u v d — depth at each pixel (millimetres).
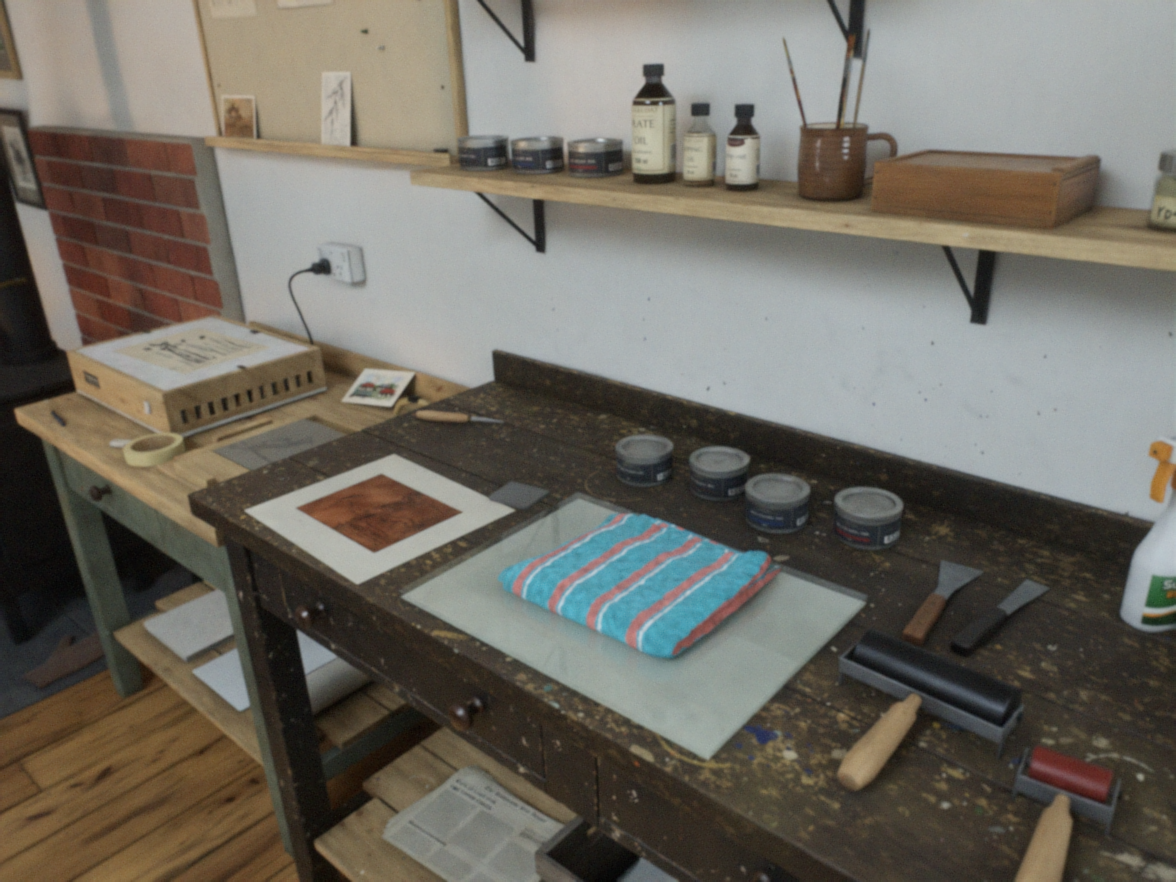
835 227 1075
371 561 1210
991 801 803
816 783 829
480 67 1650
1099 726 883
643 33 1403
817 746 872
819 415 1411
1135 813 785
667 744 881
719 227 1424
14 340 2566
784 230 1351
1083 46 1030
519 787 1761
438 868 1570
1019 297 1161
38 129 2924
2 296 2516
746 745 876
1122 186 1048
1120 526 1132
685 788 839
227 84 2187
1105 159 1050
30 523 2516
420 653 1167
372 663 1265
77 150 2764
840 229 1072
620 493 1368
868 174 1241
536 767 1071
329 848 1641
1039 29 1053
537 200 1648
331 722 1948
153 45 2390
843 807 802
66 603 2765
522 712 980
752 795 819
